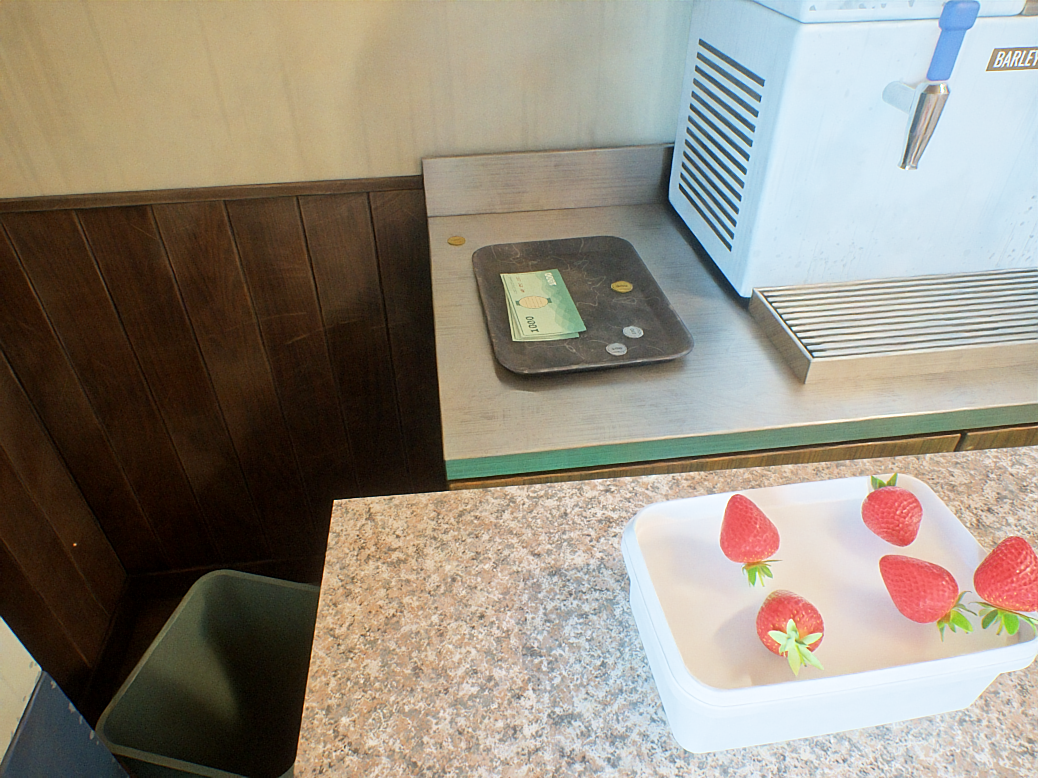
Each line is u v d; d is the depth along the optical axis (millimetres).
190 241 1062
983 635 410
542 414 697
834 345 736
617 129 1043
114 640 1393
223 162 998
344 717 444
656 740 431
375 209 1069
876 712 421
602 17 947
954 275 854
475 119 1007
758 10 741
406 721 441
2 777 486
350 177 1035
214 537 1455
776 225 788
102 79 914
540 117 1018
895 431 706
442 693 456
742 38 780
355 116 983
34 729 525
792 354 750
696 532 473
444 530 564
